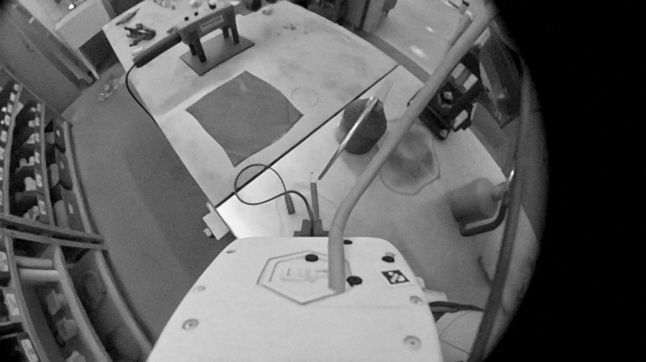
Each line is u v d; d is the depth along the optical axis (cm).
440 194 34.3
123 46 68.0
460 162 35.7
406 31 173.9
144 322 105.4
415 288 5.5
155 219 129.3
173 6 72.3
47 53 138.6
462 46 5.1
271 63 51.8
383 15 187.9
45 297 70.9
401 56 158.0
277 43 54.9
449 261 29.1
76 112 184.4
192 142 45.6
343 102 44.9
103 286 102.4
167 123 48.6
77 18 125.8
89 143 162.8
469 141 37.0
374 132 32.7
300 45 53.7
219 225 49.8
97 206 138.4
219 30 61.1
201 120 47.4
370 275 6.9
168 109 50.3
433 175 36.0
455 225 31.3
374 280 6.5
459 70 118.0
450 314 15.2
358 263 7.9
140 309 108.8
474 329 9.7
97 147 159.2
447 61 6.0
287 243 11.0
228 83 50.7
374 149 39.9
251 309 6.0
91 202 140.4
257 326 5.2
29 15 99.5
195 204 129.8
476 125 114.1
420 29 175.6
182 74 54.6
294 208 37.9
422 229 32.7
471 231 24.0
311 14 60.1
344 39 53.4
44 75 142.6
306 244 10.6
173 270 116.4
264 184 40.2
